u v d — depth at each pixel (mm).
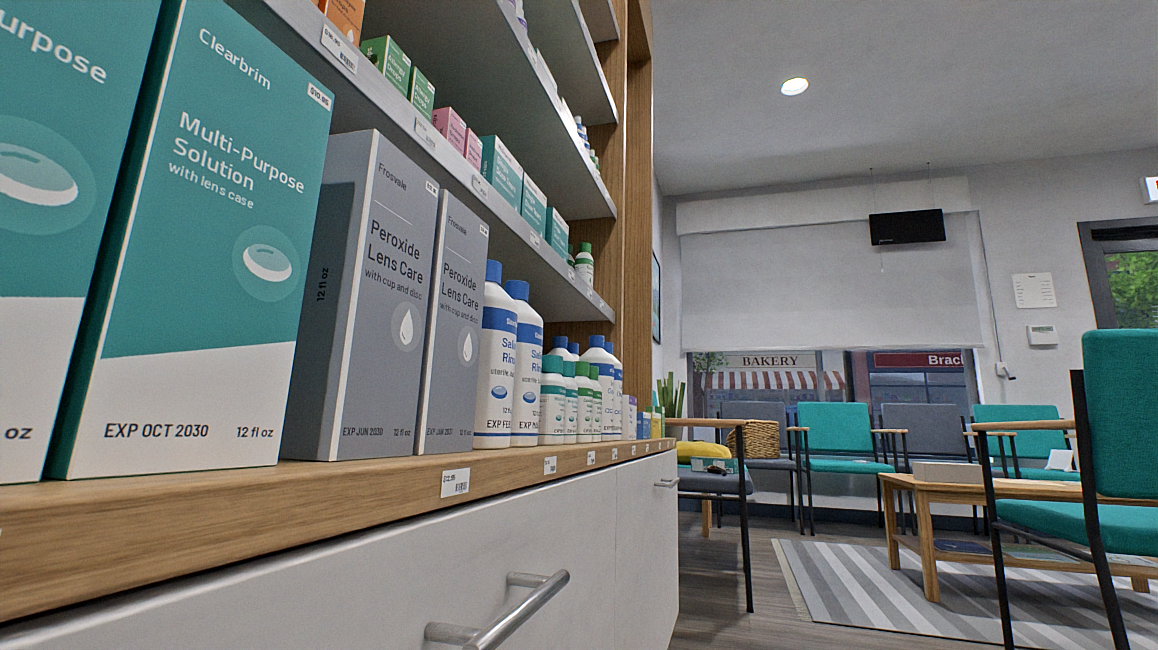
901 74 2966
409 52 725
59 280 159
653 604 1046
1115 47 2718
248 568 191
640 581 915
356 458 281
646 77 1876
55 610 408
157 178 188
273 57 238
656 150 3847
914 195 3914
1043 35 2651
